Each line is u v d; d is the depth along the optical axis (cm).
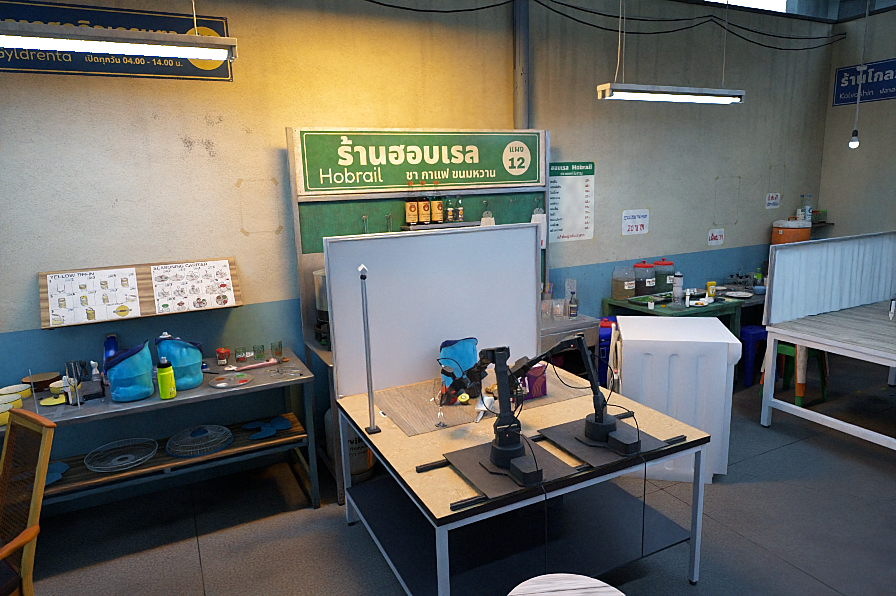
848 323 404.8
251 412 376.5
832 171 589.7
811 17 552.7
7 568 220.8
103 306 316.6
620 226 490.5
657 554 282.7
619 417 265.0
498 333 341.3
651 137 489.8
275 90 351.1
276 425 333.1
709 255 545.1
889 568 267.3
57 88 303.3
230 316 360.9
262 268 364.8
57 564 290.6
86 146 313.1
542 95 435.4
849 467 358.7
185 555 294.3
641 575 268.3
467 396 288.7
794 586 257.9
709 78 508.4
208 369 333.7
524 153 419.5
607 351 427.9
